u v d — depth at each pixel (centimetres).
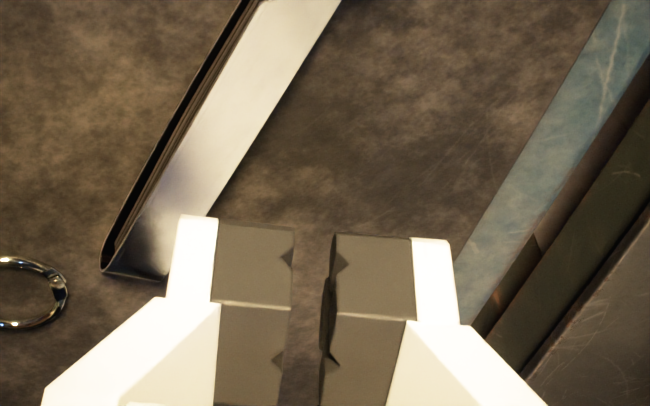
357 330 12.7
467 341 12.4
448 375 12.0
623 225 51.6
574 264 55.4
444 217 28.9
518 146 27.3
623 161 52.0
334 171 26.8
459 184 28.0
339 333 12.8
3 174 24.9
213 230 13.4
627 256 49.9
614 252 50.4
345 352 13.0
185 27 22.6
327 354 13.5
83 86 23.3
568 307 55.6
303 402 34.9
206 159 24.0
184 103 24.1
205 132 23.4
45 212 26.1
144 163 25.4
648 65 116.4
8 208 25.7
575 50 25.0
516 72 25.3
